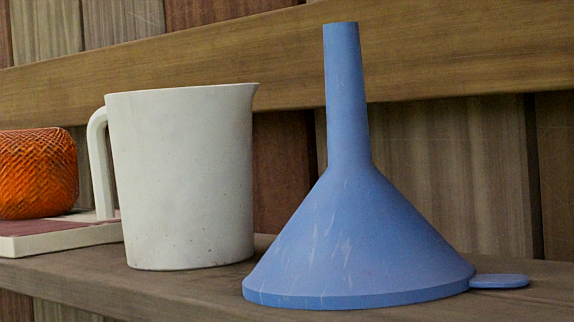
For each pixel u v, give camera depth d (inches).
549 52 19.50
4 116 42.93
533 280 18.69
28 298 46.81
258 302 18.20
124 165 23.24
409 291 17.21
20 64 45.42
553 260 21.90
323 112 28.02
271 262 18.56
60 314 43.94
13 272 26.59
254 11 30.28
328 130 19.13
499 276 18.39
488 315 15.91
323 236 18.06
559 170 21.58
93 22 39.14
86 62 36.07
